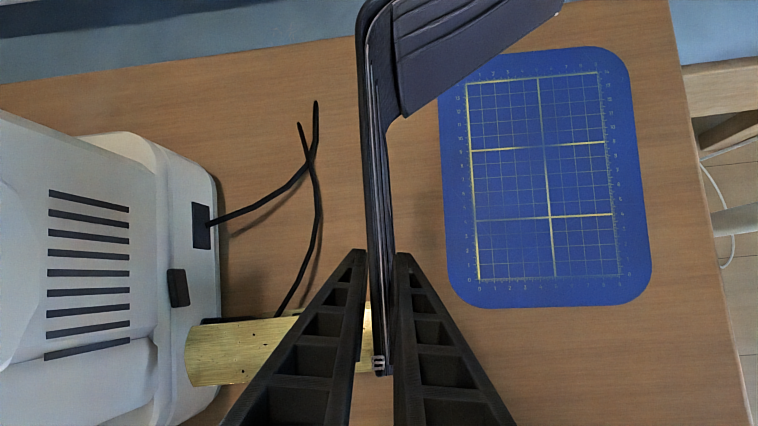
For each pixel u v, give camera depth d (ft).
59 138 0.679
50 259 0.635
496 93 1.133
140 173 0.849
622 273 1.043
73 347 0.673
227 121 1.217
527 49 1.148
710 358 1.008
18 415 0.567
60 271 0.648
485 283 1.075
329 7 1.967
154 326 0.845
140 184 0.845
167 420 0.880
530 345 1.053
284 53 1.224
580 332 1.045
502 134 1.118
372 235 0.412
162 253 0.889
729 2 1.775
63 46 2.083
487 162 1.113
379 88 0.602
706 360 1.008
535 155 1.102
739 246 3.272
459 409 0.250
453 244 1.096
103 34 2.080
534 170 1.097
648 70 1.106
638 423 1.007
